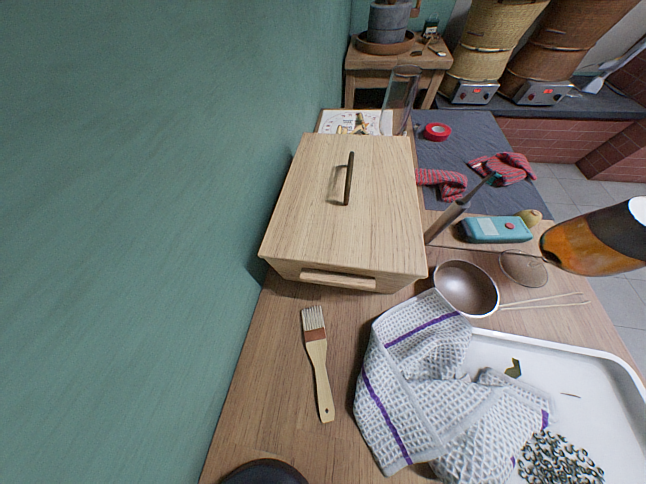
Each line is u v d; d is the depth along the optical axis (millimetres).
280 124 342
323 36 593
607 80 1357
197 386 204
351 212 259
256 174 277
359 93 1759
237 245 249
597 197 1330
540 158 1507
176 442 183
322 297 328
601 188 1370
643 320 925
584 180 1419
